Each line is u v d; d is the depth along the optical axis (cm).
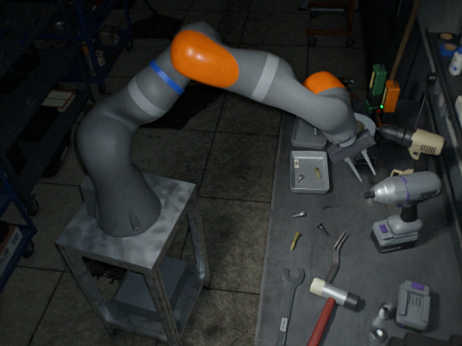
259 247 240.3
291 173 151.8
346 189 146.8
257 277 227.5
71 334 210.9
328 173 152.3
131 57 384.1
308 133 167.1
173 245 243.9
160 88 124.2
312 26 379.2
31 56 275.3
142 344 205.8
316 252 130.2
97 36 385.5
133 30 418.7
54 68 279.6
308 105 119.2
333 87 121.9
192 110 328.4
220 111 325.3
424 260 126.6
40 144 278.1
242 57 117.0
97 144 130.6
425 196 113.4
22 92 262.7
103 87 343.6
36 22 257.2
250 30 407.2
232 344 203.8
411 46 210.7
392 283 122.1
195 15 433.2
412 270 124.6
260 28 408.9
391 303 118.0
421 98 175.3
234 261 234.9
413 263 126.1
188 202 170.9
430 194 113.4
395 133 130.6
